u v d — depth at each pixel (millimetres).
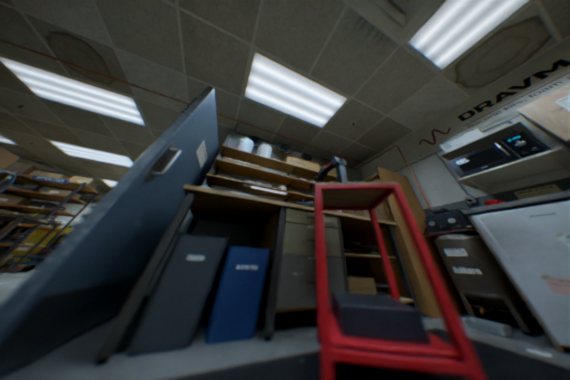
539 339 852
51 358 538
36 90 2008
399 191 740
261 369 524
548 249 819
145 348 586
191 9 1300
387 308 534
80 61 1684
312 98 1962
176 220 815
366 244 1772
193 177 1461
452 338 451
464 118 1849
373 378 506
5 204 2662
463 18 1283
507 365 603
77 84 1915
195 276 747
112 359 546
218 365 539
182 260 757
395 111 2090
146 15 1342
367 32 1387
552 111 1132
